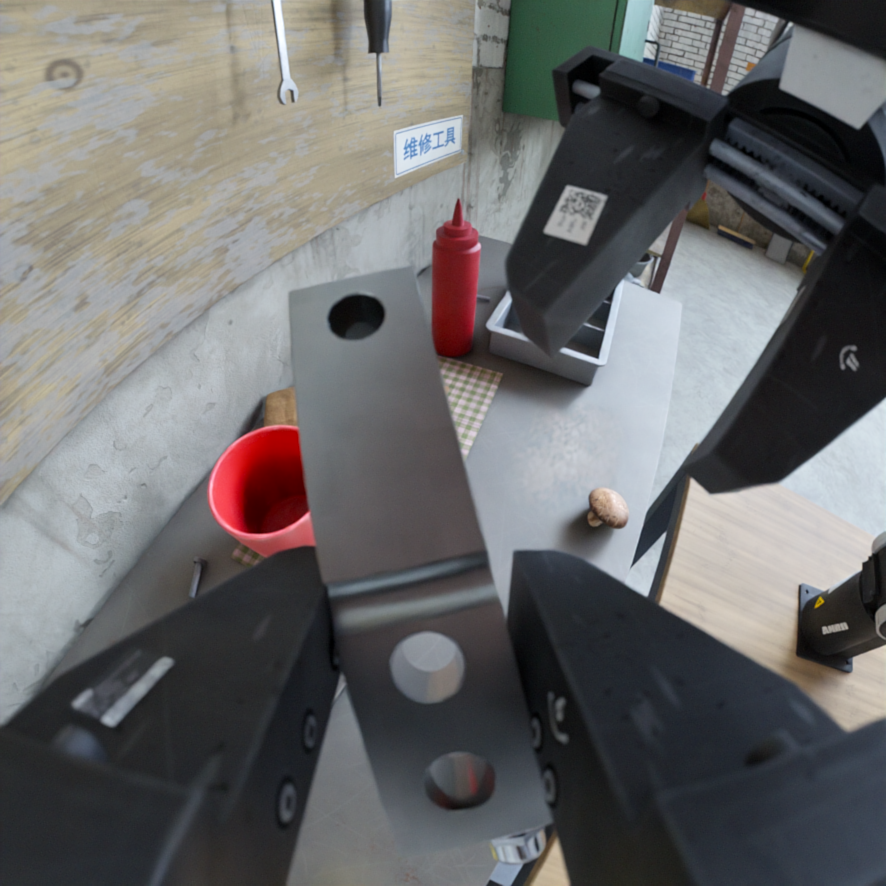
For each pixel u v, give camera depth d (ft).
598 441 1.576
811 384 0.207
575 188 0.280
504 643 0.238
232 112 0.845
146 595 1.104
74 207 0.612
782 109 0.228
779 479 0.206
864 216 0.187
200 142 0.817
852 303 0.202
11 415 0.645
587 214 0.273
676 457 5.065
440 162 1.920
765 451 0.212
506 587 1.216
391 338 0.308
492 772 0.220
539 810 0.197
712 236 10.543
